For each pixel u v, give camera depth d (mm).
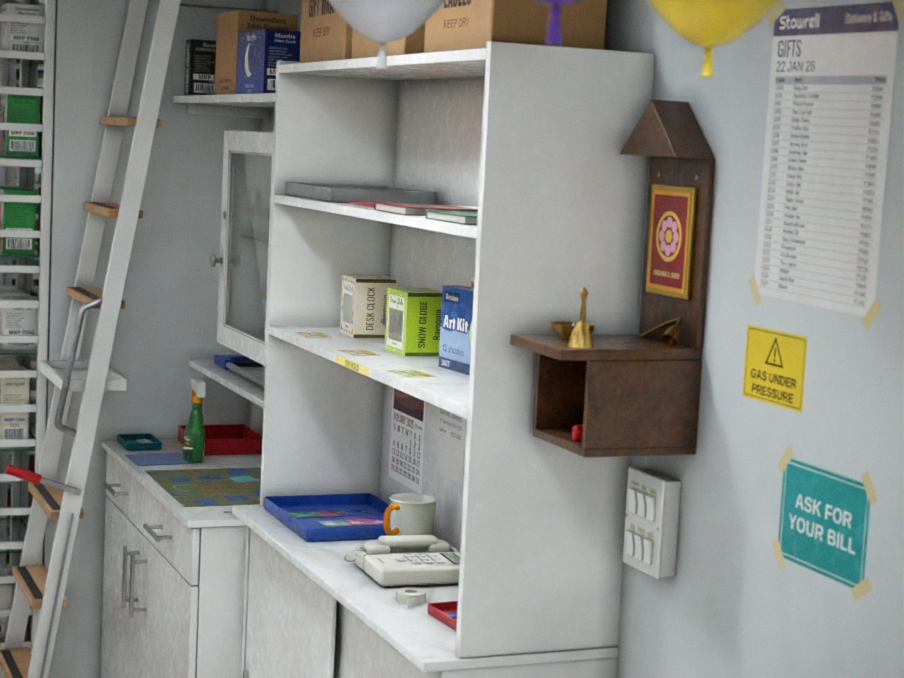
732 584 2613
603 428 2644
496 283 2782
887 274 2261
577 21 2902
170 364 4998
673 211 2742
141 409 4981
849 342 2338
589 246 2838
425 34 3085
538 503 2861
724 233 2638
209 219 4988
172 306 4978
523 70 2754
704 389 2691
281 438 3923
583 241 2833
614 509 2918
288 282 3883
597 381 2630
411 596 3156
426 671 2815
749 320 2571
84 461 4471
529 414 2834
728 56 2628
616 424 2652
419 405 3793
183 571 4064
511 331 2803
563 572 2896
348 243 3926
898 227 2240
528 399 2830
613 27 2977
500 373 2805
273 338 3886
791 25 2467
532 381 2829
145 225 4919
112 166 4802
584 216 2828
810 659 2422
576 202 2819
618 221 2853
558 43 1439
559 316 2833
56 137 4793
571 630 2916
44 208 4812
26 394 4941
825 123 2389
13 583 5366
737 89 2604
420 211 3112
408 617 3072
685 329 2723
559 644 2910
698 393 2702
